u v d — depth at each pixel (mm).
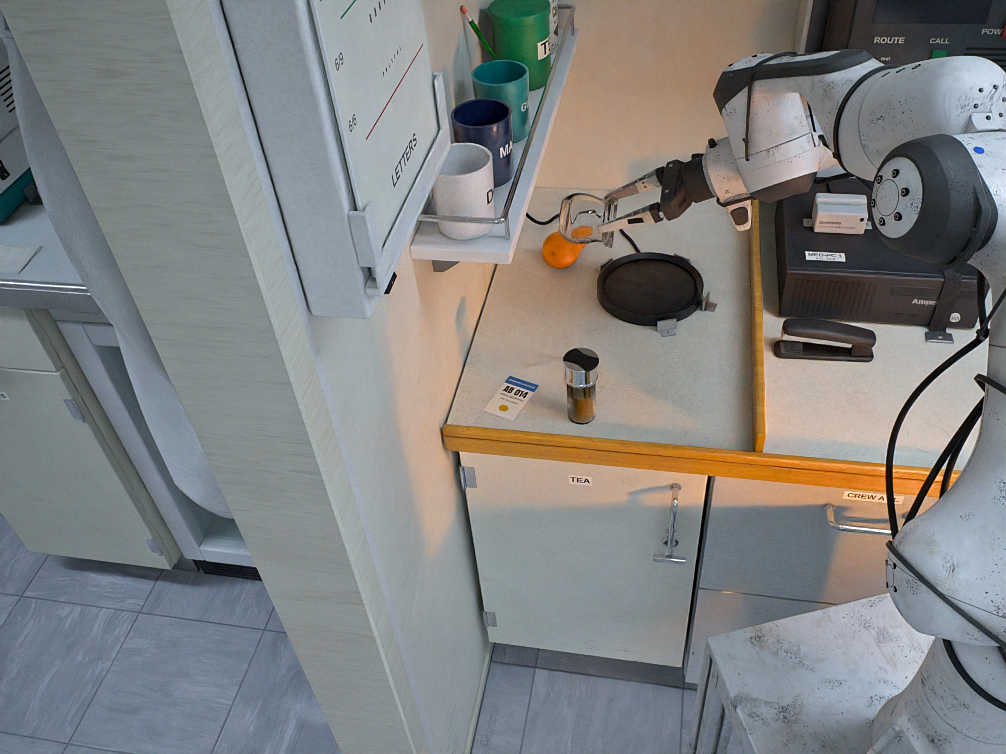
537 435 1291
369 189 745
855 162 901
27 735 1810
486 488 1441
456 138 1152
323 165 694
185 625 1972
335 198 714
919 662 1040
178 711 1826
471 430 1307
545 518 1468
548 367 1417
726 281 1546
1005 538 687
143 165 635
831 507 1313
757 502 1343
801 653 1058
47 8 562
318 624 1065
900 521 1313
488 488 1440
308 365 795
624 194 1355
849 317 1436
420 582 1283
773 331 1444
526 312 1521
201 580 2057
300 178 707
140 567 2095
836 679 1032
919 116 797
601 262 1610
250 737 1775
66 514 1875
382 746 1287
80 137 628
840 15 1340
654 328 1469
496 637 1769
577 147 1733
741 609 1546
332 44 649
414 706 1257
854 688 1023
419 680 1322
